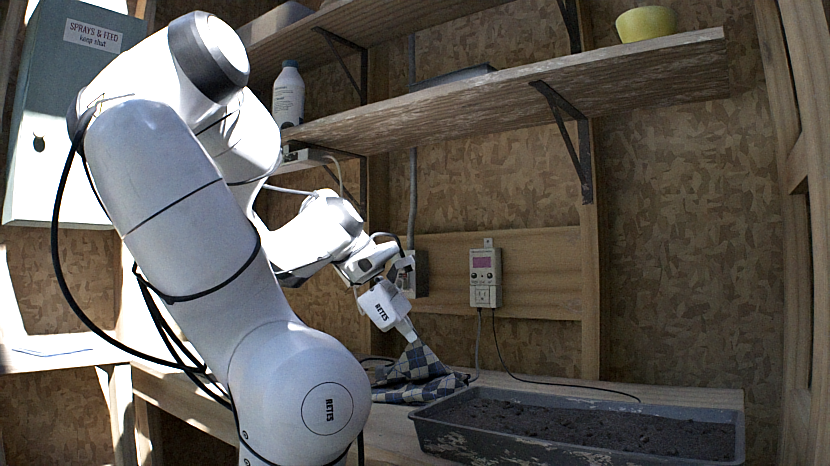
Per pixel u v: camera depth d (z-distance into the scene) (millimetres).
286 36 1226
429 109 908
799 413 542
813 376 422
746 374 817
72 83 970
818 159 395
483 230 1192
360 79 1347
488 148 1194
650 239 953
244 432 378
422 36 1336
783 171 682
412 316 1306
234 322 445
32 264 1103
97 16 1013
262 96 1714
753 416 800
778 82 686
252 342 413
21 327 1063
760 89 825
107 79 417
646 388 826
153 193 360
